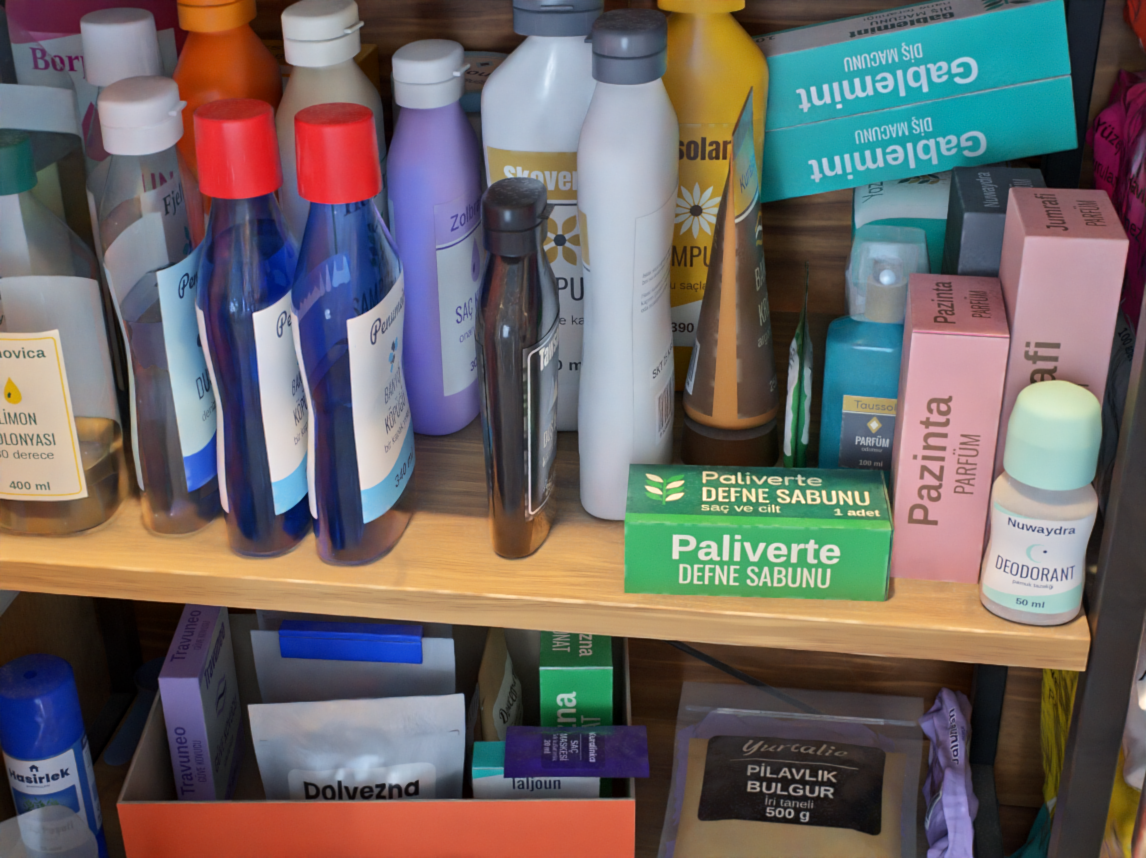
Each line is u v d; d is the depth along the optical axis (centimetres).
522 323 70.3
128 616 118.0
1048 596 70.2
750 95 78.2
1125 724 77.7
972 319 69.6
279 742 95.8
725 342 78.5
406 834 95.3
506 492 74.3
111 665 119.4
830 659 115.1
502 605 73.9
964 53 84.1
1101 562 69.7
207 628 104.3
